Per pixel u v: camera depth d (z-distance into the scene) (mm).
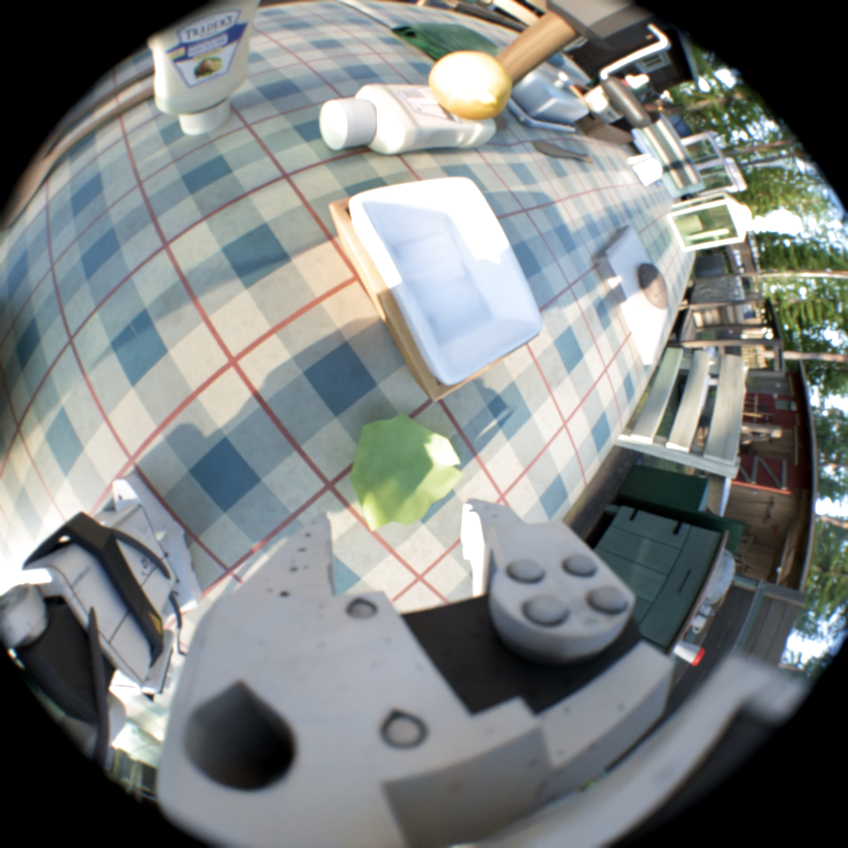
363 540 181
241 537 148
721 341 1424
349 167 152
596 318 271
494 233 151
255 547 152
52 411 79
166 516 122
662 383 634
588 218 268
